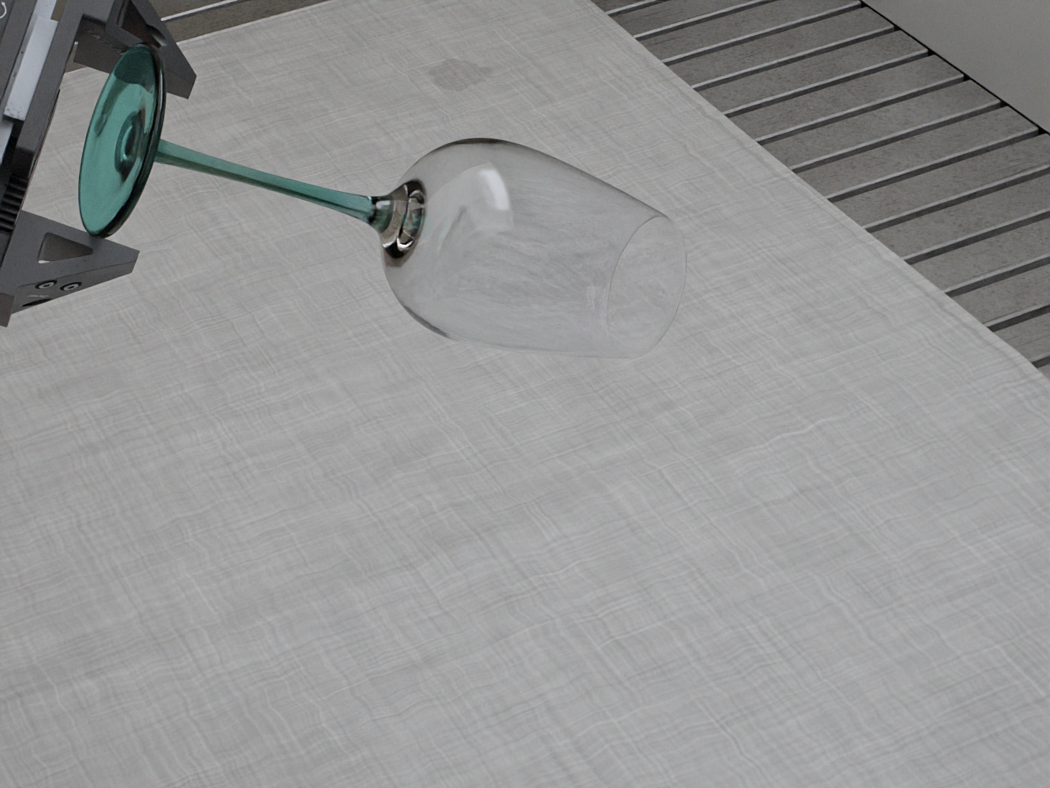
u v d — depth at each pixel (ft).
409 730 4.510
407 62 6.526
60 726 4.569
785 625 4.678
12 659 4.729
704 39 6.539
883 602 4.713
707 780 4.364
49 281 3.027
